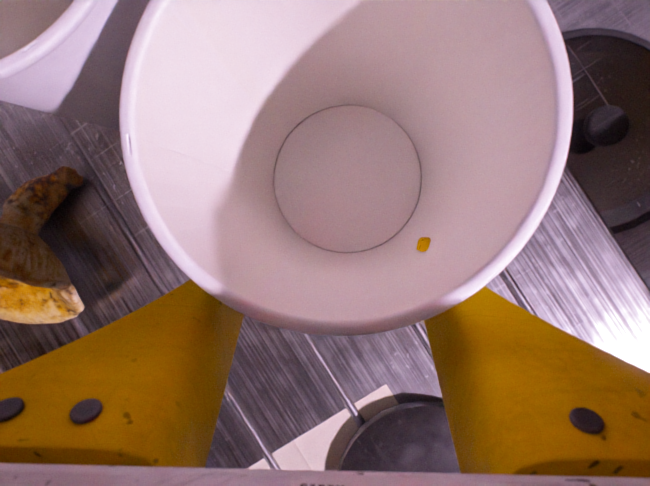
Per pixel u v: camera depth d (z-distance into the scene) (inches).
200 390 3.36
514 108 3.88
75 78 4.32
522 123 3.75
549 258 7.43
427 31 4.56
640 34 14.33
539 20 3.24
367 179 7.27
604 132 13.33
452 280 3.50
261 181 6.73
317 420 7.76
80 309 7.52
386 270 5.12
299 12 4.61
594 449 2.54
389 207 7.25
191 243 3.69
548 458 2.52
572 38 14.37
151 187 3.56
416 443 7.27
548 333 3.48
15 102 4.68
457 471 7.23
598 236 7.37
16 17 6.25
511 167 3.88
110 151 7.93
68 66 4.08
